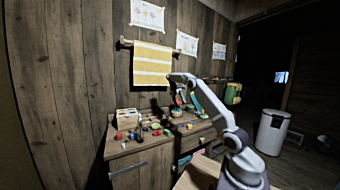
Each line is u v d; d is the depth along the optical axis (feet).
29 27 1.656
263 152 4.799
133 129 2.369
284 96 6.081
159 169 2.182
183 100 2.435
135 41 2.422
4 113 1.549
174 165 2.410
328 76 4.550
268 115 4.617
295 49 5.499
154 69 2.806
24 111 1.809
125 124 2.334
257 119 9.356
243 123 8.394
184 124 2.758
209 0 3.864
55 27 1.854
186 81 1.702
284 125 4.255
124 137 2.035
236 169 1.016
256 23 10.973
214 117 1.298
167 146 2.183
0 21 1.461
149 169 2.040
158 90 3.331
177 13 3.192
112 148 1.696
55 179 2.243
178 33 3.332
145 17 2.715
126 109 2.687
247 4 4.483
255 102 14.187
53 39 1.873
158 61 2.831
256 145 5.180
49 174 2.166
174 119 3.065
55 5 1.786
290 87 5.814
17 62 1.651
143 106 3.154
